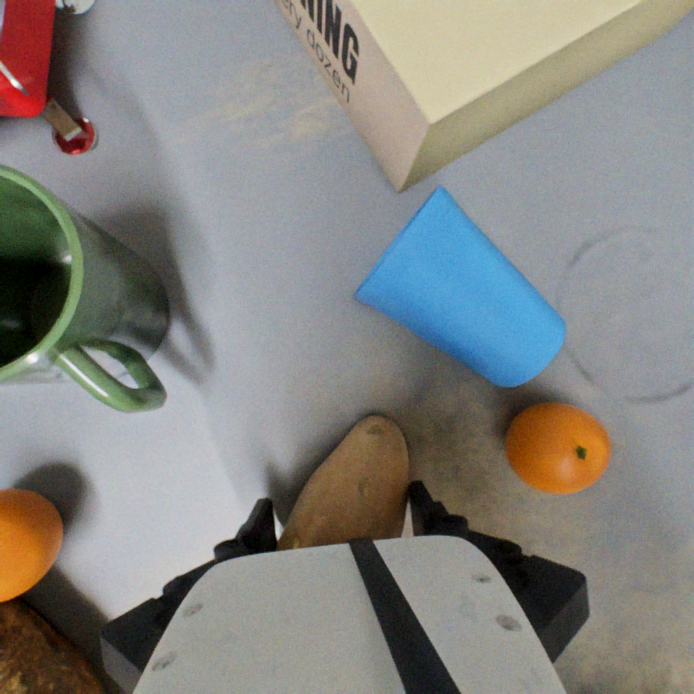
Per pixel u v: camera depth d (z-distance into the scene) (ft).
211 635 0.323
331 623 0.312
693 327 0.836
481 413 0.794
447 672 0.220
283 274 0.782
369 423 0.695
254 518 0.596
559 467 0.637
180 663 0.300
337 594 0.350
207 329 0.766
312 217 0.793
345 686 0.252
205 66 0.795
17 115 0.695
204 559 0.741
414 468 0.778
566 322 0.817
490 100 0.630
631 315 0.828
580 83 0.837
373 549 0.426
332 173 0.801
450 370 0.794
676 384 0.826
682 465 0.817
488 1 0.596
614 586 0.793
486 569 0.381
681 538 0.808
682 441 0.820
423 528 0.567
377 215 0.802
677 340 0.832
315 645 0.291
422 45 0.585
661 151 0.854
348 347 0.783
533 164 0.832
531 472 0.669
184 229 0.774
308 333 0.779
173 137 0.782
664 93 0.863
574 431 0.644
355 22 0.602
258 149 0.793
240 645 0.304
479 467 0.787
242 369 0.766
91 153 0.769
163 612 0.453
